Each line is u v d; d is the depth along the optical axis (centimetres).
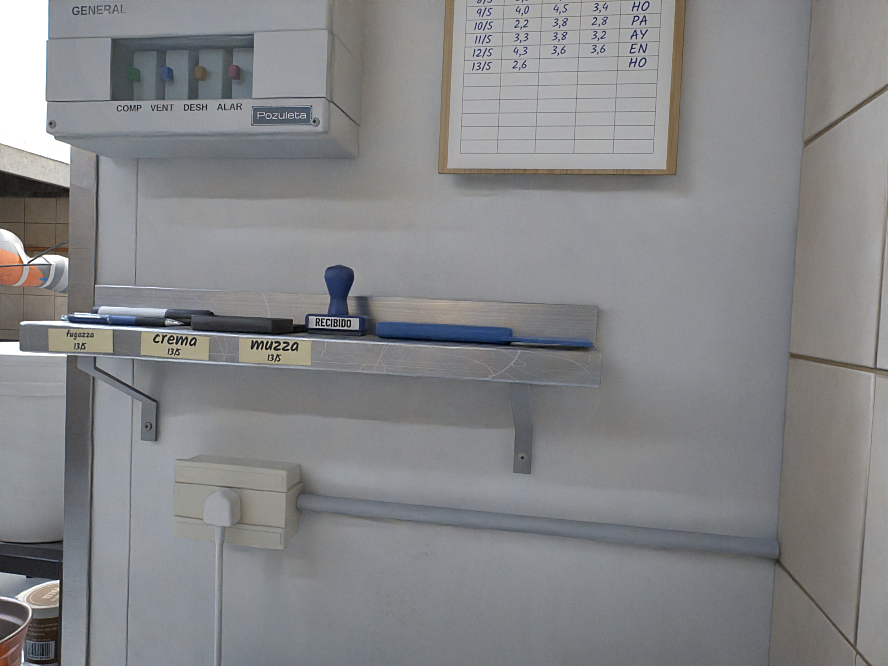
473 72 62.9
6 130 275.2
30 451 83.0
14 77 291.0
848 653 45.8
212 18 59.9
